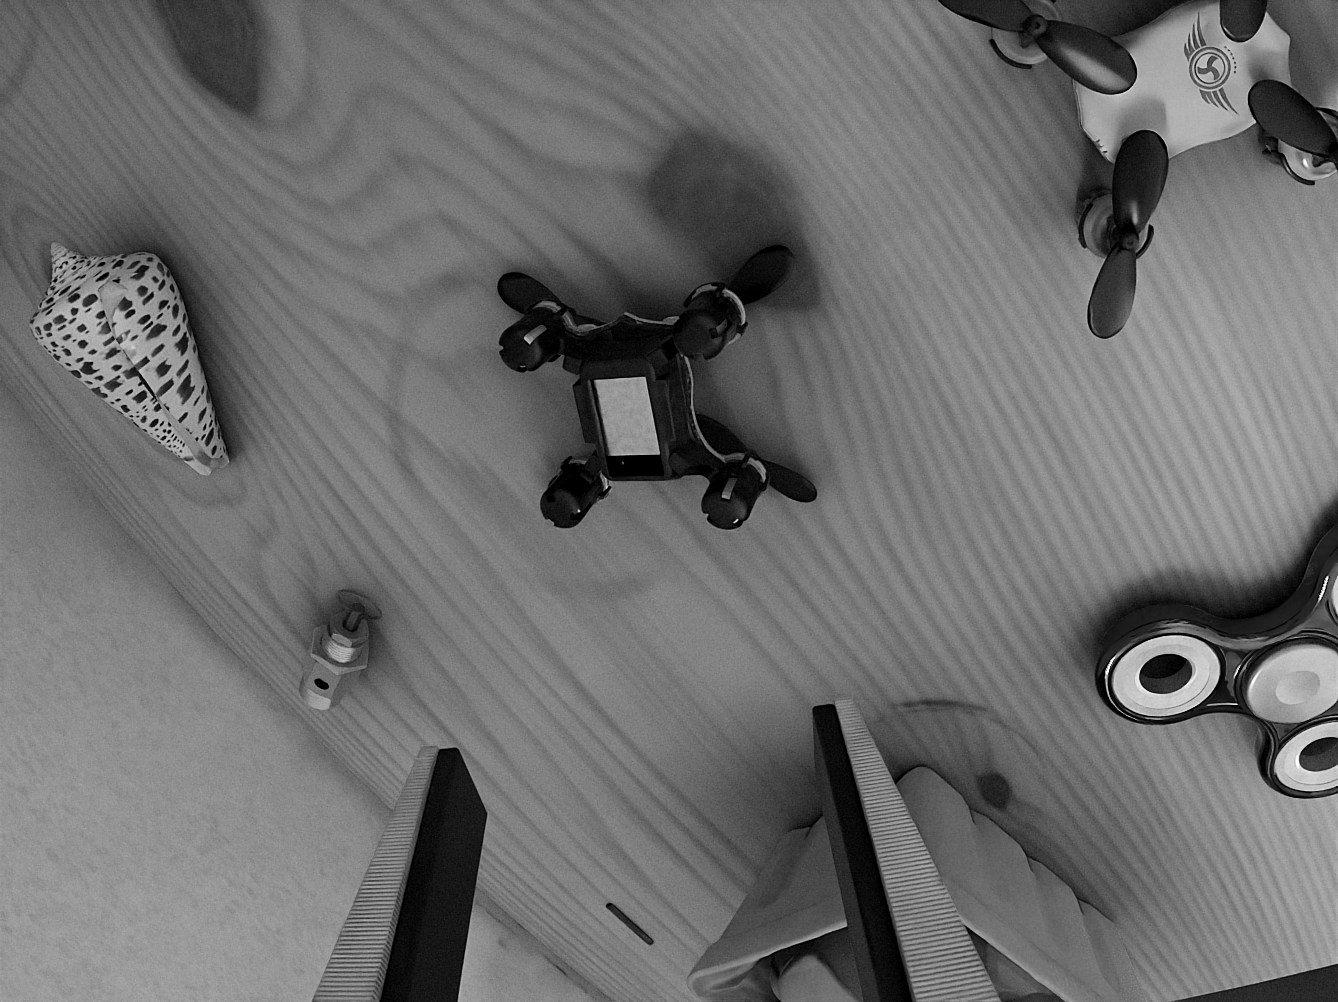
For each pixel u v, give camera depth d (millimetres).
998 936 146
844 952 162
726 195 135
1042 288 128
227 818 248
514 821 254
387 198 153
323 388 183
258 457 201
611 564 185
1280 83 85
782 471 156
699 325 123
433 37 133
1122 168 97
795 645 183
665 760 216
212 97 150
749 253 140
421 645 220
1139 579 150
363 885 59
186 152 159
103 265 159
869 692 184
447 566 201
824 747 66
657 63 126
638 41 125
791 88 123
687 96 128
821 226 134
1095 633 159
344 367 178
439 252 156
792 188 132
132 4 142
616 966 291
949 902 51
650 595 187
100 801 218
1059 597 157
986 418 143
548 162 140
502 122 139
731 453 150
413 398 177
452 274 158
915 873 54
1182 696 149
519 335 133
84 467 228
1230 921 192
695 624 188
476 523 191
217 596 239
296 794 272
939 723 183
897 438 150
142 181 166
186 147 158
